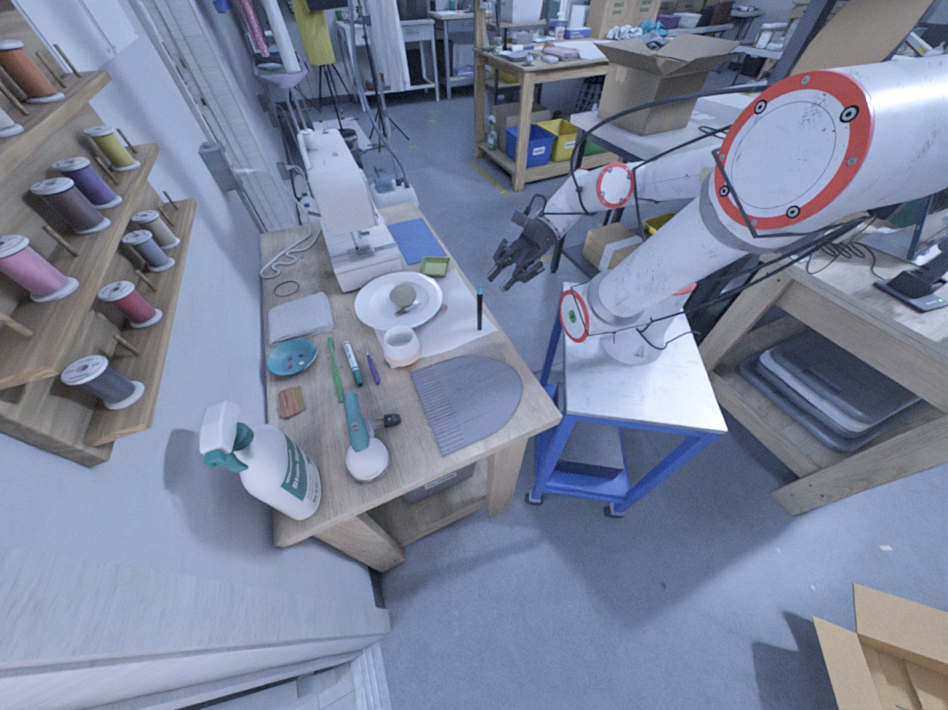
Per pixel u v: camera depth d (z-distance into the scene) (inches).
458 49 198.28
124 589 10.91
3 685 8.34
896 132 9.31
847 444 45.76
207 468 18.09
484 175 128.21
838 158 9.80
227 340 25.69
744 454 55.84
